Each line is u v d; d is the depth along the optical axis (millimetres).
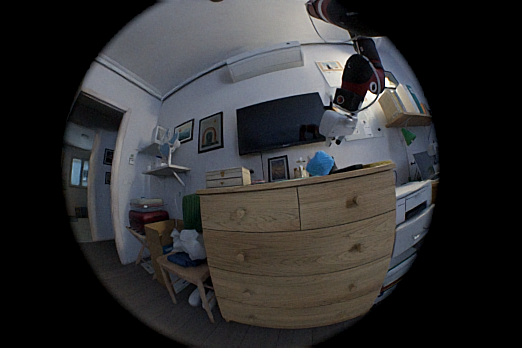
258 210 438
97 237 859
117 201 896
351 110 268
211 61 1230
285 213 406
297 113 813
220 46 1031
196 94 1354
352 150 725
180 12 463
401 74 489
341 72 803
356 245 296
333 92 811
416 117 342
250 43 1033
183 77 1379
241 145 915
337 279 287
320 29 730
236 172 538
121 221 889
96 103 887
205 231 496
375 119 661
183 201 915
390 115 542
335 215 348
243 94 1104
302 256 357
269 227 415
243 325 360
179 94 1510
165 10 359
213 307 501
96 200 1058
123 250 770
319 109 763
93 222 883
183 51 974
